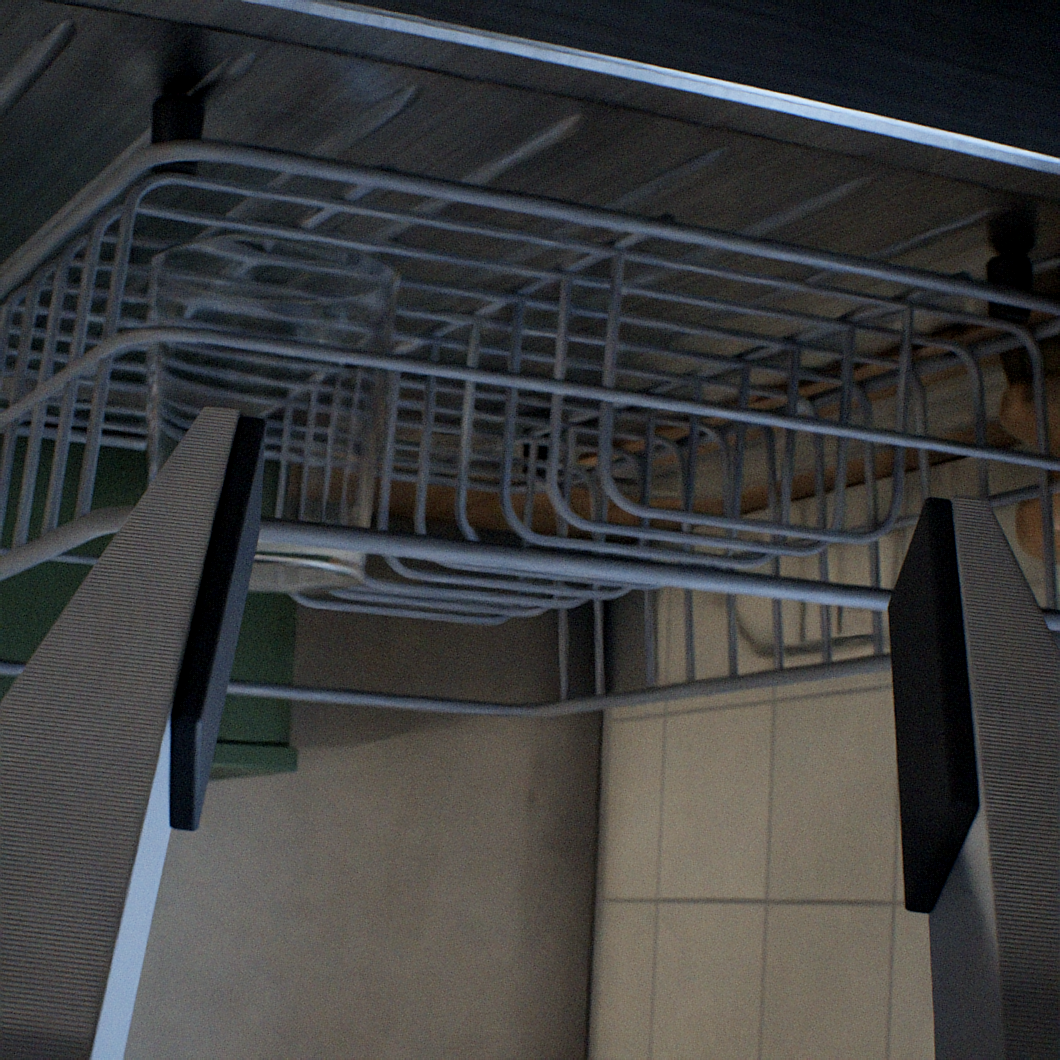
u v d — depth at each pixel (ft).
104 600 0.528
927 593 0.562
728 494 2.833
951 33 1.942
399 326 2.688
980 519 0.572
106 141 2.095
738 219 2.246
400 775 3.993
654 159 2.082
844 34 1.898
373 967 3.940
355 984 3.924
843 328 2.330
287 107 1.988
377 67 1.883
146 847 0.495
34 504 3.258
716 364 2.559
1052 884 0.490
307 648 3.949
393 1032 3.943
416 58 1.806
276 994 3.867
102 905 0.468
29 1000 0.450
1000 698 0.528
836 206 2.187
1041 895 0.488
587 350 2.794
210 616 0.530
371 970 3.938
